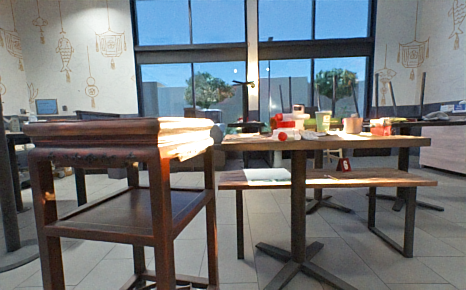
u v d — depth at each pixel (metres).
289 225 1.617
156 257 0.508
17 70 4.378
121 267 1.195
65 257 1.307
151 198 0.493
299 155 1.046
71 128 0.519
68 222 0.592
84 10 4.369
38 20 4.408
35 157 0.559
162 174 0.483
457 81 3.615
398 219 1.672
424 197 2.122
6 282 1.119
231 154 4.623
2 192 1.271
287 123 0.809
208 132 0.833
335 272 1.107
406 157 1.915
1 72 4.084
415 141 0.764
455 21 3.637
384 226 1.568
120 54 4.449
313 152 2.392
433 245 1.326
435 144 3.115
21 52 4.473
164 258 0.503
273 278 1.027
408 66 4.371
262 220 1.712
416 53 4.341
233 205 2.041
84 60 4.476
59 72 4.513
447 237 1.412
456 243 1.344
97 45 4.438
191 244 1.399
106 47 4.439
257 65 4.422
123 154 0.499
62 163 0.541
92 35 4.419
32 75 4.530
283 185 1.168
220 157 3.482
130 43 4.422
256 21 4.330
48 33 4.431
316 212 1.834
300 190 1.064
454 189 2.339
